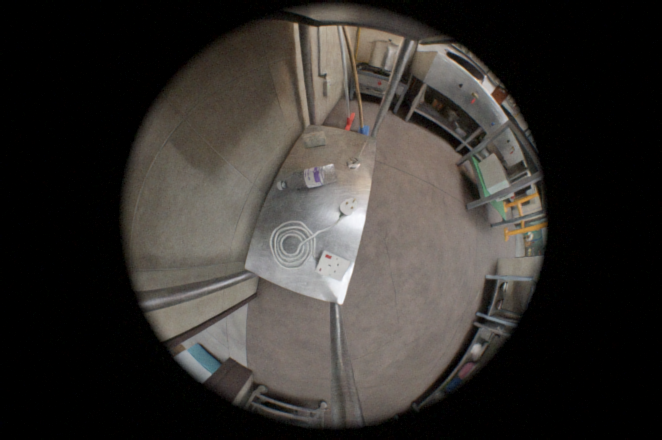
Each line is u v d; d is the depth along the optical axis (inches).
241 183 11.25
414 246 22.08
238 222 12.30
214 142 5.77
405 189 25.47
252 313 17.04
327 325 17.54
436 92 25.10
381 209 23.92
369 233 22.60
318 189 16.00
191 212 5.47
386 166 26.91
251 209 14.51
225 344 12.10
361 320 17.95
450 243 22.31
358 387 10.12
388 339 16.21
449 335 13.97
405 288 19.72
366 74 22.62
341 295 12.65
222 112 4.88
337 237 14.48
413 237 22.58
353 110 33.82
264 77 6.01
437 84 12.84
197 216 6.19
